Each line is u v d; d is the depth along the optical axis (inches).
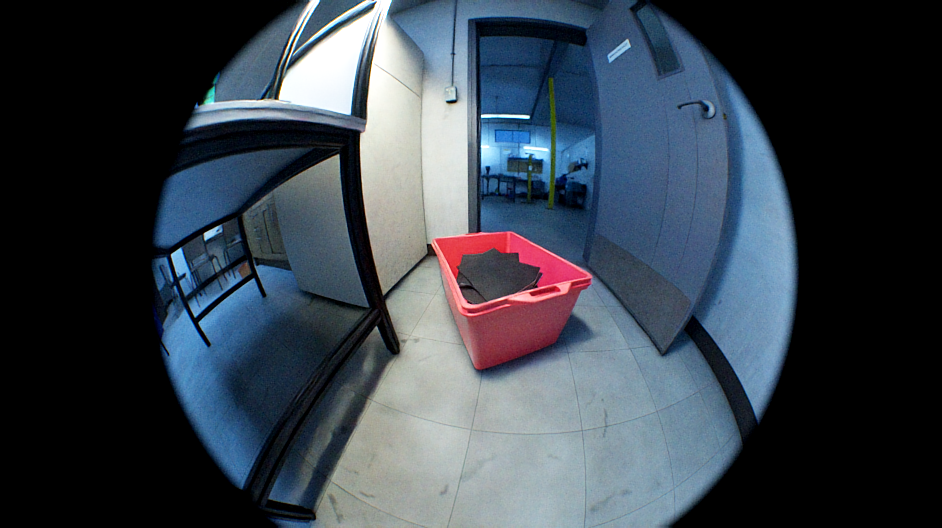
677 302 16.29
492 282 23.21
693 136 7.59
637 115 17.27
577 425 13.02
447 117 37.11
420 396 17.51
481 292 22.31
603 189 36.84
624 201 29.44
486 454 11.56
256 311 24.93
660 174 17.53
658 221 20.43
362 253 15.89
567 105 180.80
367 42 5.81
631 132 21.09
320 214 22.51
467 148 40.31
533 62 96.31
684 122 7.88
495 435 13.46
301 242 26.19
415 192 42.35
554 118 130.54
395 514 4.52
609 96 22.28
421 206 46.80
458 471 9.86
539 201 266.26
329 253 25.68
